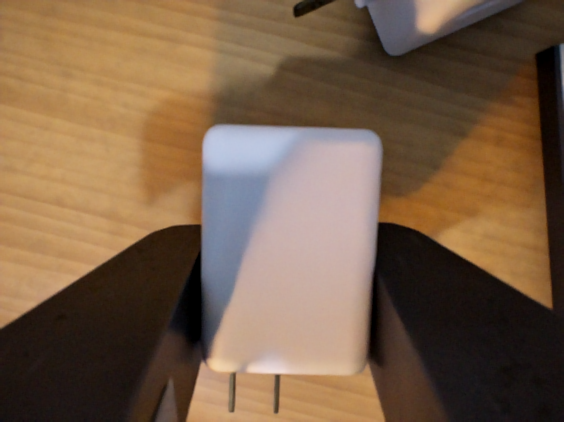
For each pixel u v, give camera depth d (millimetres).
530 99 123
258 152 74
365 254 77
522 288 128
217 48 120
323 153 74
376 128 123
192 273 81
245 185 75
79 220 125
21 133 122
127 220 125
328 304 77
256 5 119
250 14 120
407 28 99
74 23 119
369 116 123
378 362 78
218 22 120
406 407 60
